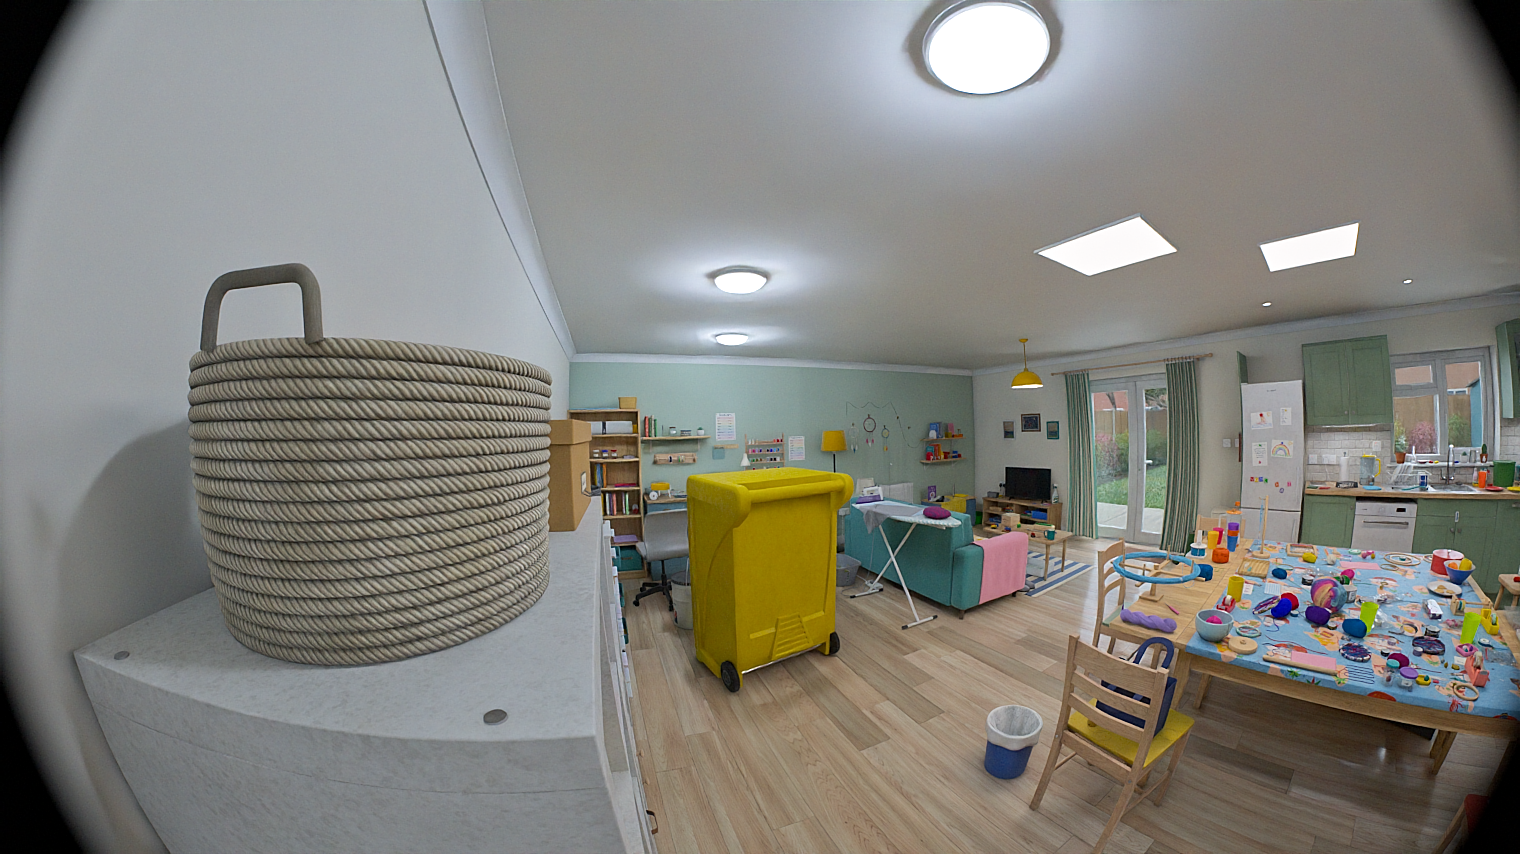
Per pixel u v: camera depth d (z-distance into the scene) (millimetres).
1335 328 1787
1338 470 1791
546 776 140
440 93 591
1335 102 333
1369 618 491
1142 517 4032
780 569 2428
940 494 6265
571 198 1349
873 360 5523
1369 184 475
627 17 627
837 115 1001
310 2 169
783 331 3760
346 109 324
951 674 2265
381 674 155
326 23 211
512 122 887
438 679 167
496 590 241
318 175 312
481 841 121
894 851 1050
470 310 1054
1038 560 3908
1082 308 2739
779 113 996
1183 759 1016
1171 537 3450
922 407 6169
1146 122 780
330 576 149
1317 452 2012
